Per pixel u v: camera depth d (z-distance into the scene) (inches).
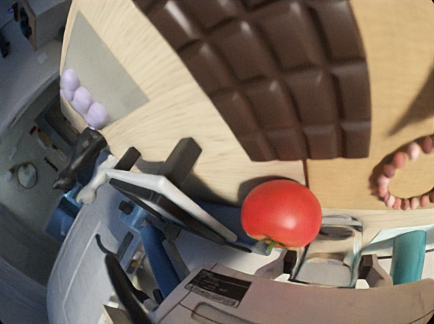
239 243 6.51
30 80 24.12
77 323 9.92
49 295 18.51
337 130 2.33
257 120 3.03
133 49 3.02
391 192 2.61
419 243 2.36
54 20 18.96
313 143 2.69
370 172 2.65
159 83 3.66
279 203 3.47
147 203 7.82
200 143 5.02
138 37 2.70
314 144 2.69
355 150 2.29
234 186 6.38
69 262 22.84
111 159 10.76
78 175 176.64
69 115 9.21
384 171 2.16
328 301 2.25
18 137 47.89
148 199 4.12
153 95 4.10
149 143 6.55
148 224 10.69
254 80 2.39
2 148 38.04
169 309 2.98
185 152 4.67
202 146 5.10
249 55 1.99
